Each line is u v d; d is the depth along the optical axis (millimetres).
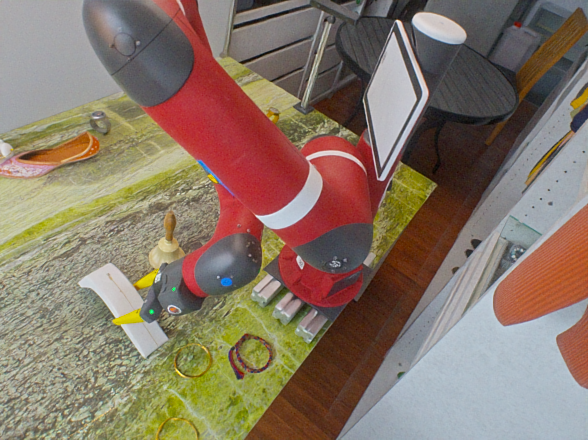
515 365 844
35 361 793
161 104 475
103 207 1075
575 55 5320
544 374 816
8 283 881
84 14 440
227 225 753
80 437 729
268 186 542
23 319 839
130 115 1347
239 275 708
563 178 1088
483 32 3899
